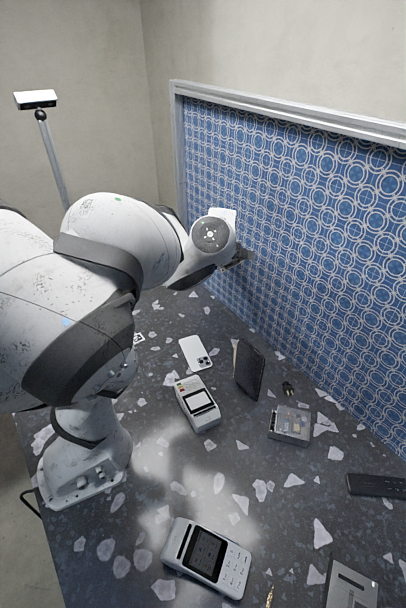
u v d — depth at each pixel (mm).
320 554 648
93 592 602
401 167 546
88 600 593
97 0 1153
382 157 565
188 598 596
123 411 887
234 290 1139
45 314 245
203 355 1031
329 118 587
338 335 812
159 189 1687
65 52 1178
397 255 610
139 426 854
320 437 834
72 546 655
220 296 1240
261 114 712
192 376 948
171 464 780
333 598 588
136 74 1352
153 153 1581
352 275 709
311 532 676
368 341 742
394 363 707
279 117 674
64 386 246
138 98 1407
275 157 761
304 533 675
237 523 688
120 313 282
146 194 1677
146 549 652
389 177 568
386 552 651
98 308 269
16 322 241
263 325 1072
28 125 1229
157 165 1605
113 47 1255
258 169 821
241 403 909
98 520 690
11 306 241
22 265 252
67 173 1400
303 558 643
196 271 623
